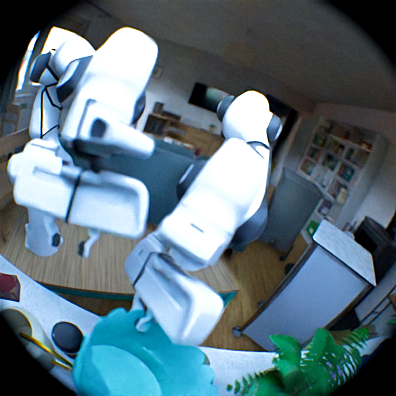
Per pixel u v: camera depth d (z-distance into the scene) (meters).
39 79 0.396
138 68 0.216
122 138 0.186
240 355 0.426
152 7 1.969
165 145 1.614
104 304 1.077
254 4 1.336
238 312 1.414
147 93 4.478
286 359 0.216
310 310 0.878
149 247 0.321
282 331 0.983
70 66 0.219
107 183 0.233
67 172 0.210
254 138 0.458
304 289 0.902
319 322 0.842
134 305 0.282
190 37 3.232
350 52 1.322
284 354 0.226
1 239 0.977
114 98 0.209
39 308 0.319
